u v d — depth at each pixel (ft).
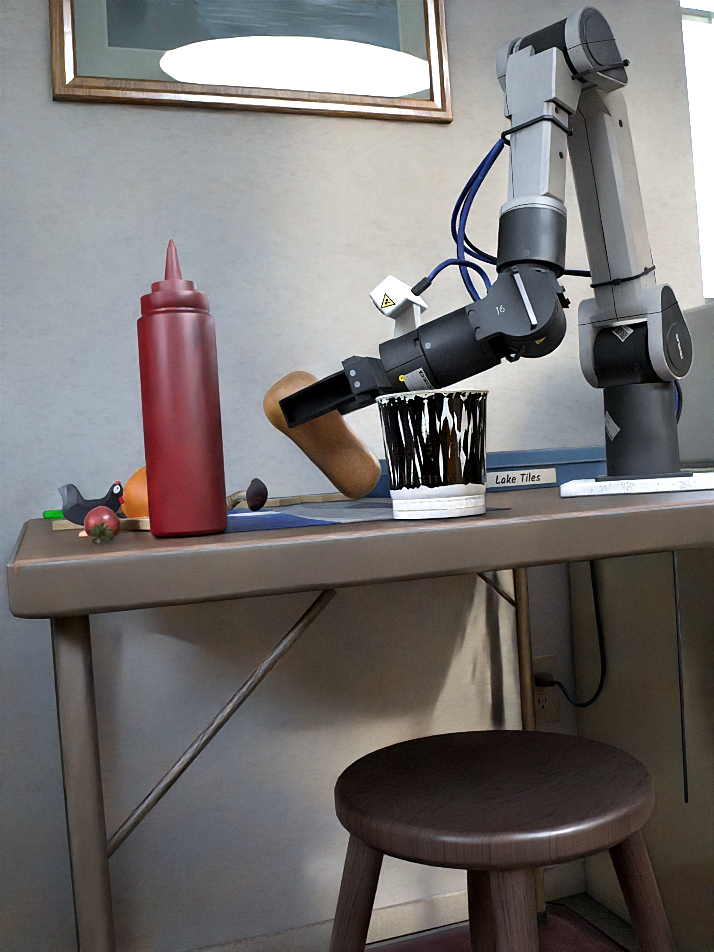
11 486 4.179
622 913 4.752
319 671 4.645
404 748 3.116
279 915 4.559
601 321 2.953
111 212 4.339
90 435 4.297
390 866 4.756
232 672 4.501
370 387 2.458
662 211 5.368
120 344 4.347
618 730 4.707
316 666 4.641
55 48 4.204
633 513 2.172
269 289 4.587
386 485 3.854
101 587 1.774
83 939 1.840
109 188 4.337
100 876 1.843
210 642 4.468
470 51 4.971
